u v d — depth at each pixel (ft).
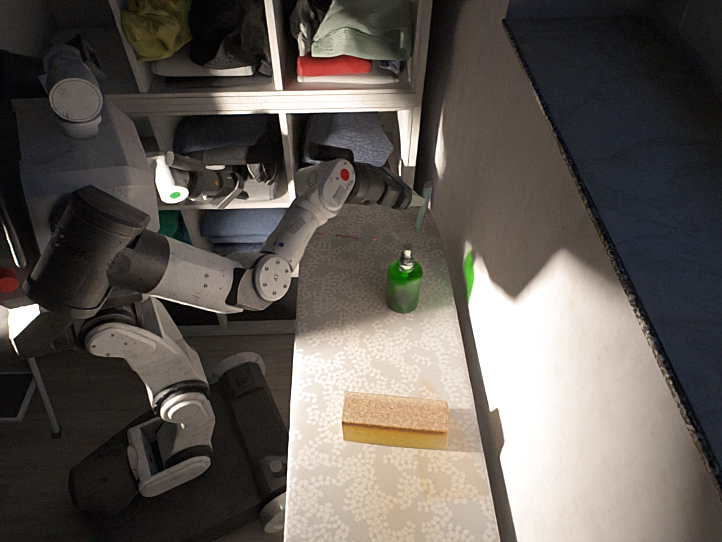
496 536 2.893
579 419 2.085
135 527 5.137
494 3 3.091
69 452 6.185
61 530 5.635
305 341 3.717
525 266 2.668
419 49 4.223
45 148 2.525
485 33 3.298
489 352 3.386
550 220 2.330
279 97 4.497
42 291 2.191
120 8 3.958
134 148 2.781
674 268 1.717
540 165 2.432
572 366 2.138
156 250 2.405
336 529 2.921
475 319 3.733
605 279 1.849
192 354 4.493
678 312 1.603
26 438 6.299
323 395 3.448
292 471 3.128
